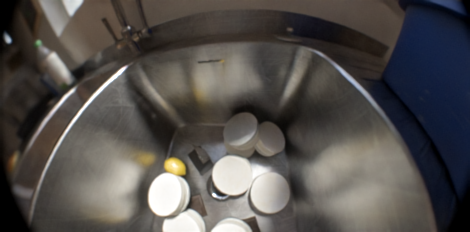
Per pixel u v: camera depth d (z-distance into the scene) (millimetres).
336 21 188
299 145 225
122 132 155
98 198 64
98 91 108
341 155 106
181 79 232
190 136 347
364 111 80
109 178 100
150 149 229
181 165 247
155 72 211
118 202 96
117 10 111
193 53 187
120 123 153
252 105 304
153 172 218
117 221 73
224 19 204
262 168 271
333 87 131
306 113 207
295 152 240
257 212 191
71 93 154
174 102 293
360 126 84
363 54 201
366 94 78
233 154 260
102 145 105
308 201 150
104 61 230
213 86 251
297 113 245
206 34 230
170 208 140
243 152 273
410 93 54
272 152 248
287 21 202
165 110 300
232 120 297
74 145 56
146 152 213
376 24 151
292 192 215
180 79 232
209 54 191
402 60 60
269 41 179
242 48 184
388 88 94
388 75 93
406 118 50
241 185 208
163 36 218
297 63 198
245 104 301
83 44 159
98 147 97
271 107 312
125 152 153
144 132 218
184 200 168
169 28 205
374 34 176
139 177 170
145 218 136
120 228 69
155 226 143
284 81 239
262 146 253
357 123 88
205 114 337
